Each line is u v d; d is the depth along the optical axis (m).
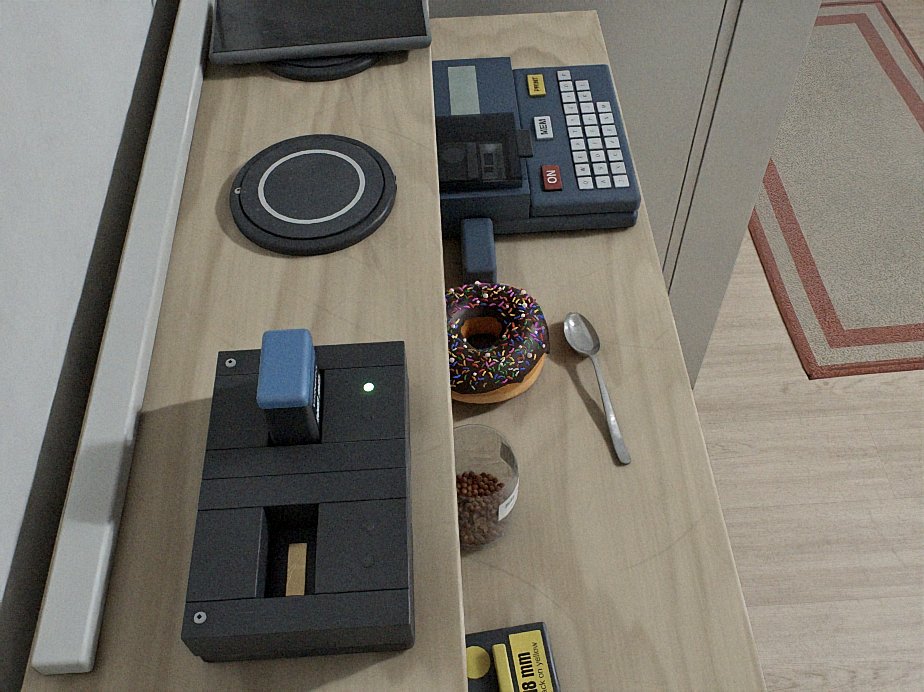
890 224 2.022
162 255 0.501
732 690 0.561
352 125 0.583
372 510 0.381
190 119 0.574
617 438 0.667
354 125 0.583
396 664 0.376
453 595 0.394
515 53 0.955
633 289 0.757
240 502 0.385
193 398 0.458
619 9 1.084
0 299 0.413
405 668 0.375
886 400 1.749
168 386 0.463
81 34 0.527
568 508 0.637
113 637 0.385
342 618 0.354
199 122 0.588
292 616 0.355
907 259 1.959
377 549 0.371
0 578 0.398
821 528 1.592
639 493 0.643
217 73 0.618
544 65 0.941
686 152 1.274
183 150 0.554
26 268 0.440
